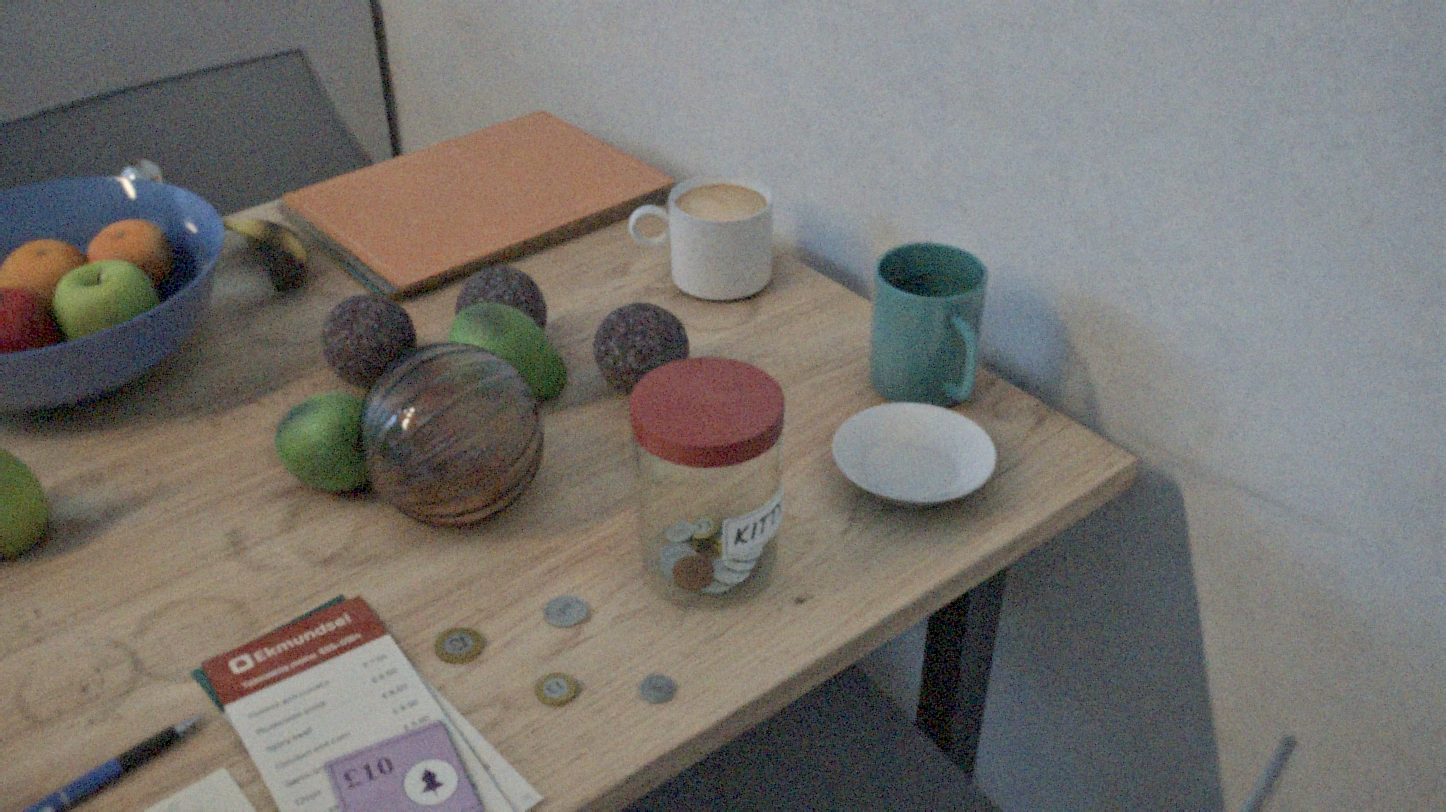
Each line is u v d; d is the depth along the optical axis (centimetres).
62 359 92.3
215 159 143.3
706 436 76.9
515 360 95.9
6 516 84.9
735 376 81.7
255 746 74.8
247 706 77.2
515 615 83.5
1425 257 78.1
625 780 73.6
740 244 109.5
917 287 103.0
